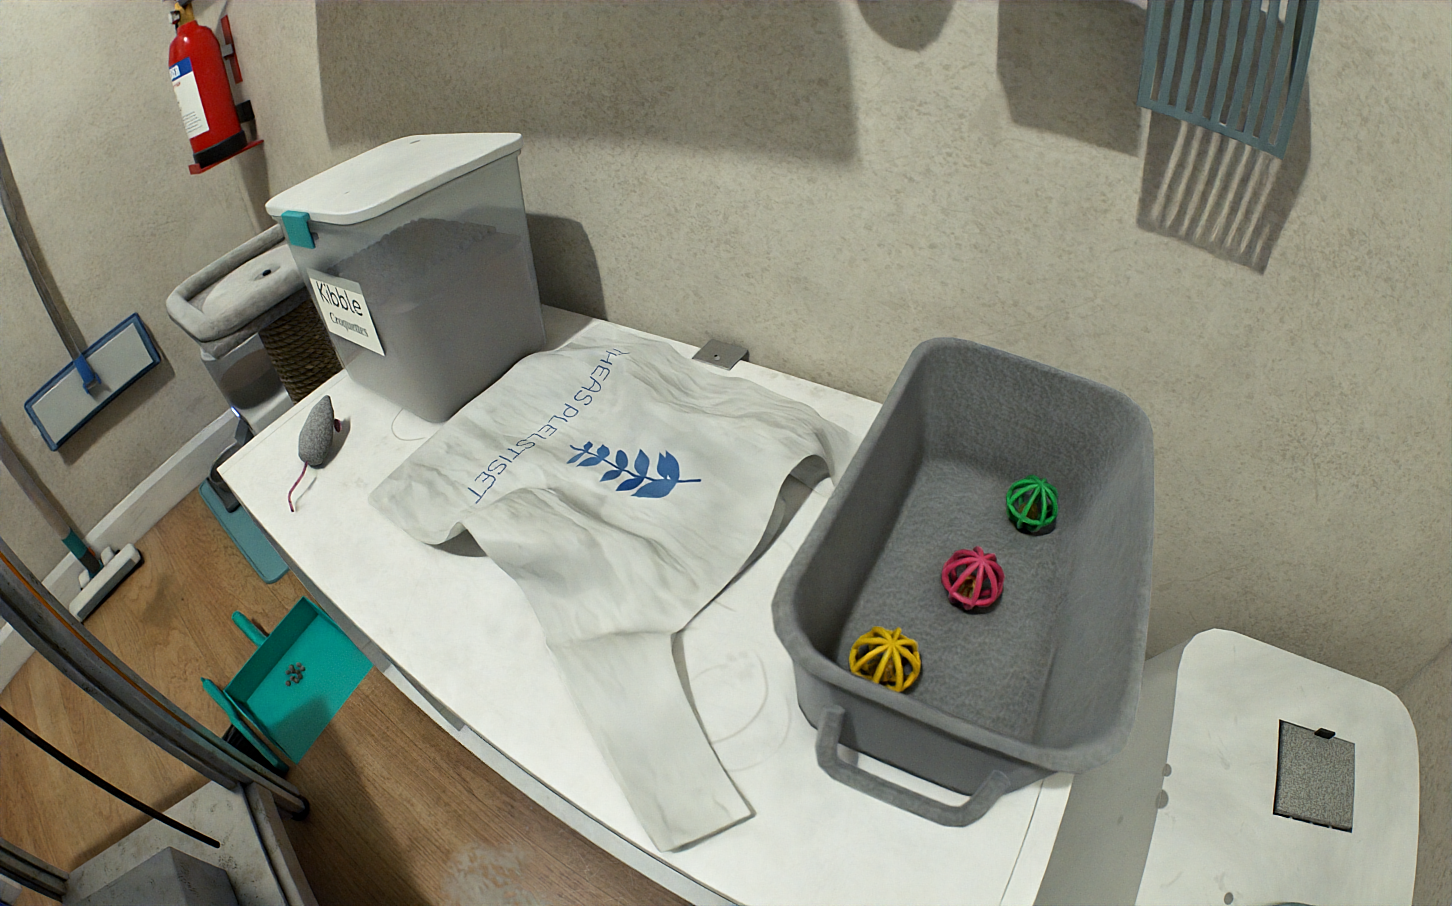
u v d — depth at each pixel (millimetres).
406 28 520
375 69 584
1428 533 242
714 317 562
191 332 502
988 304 408
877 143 380
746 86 401
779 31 361
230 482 469
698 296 557
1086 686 242
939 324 441
